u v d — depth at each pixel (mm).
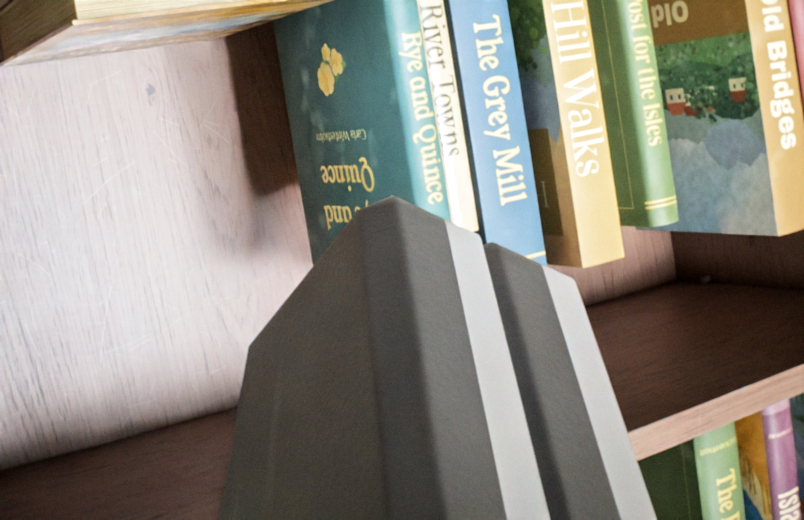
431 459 57
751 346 741
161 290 780
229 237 805
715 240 948
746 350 734
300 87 703
